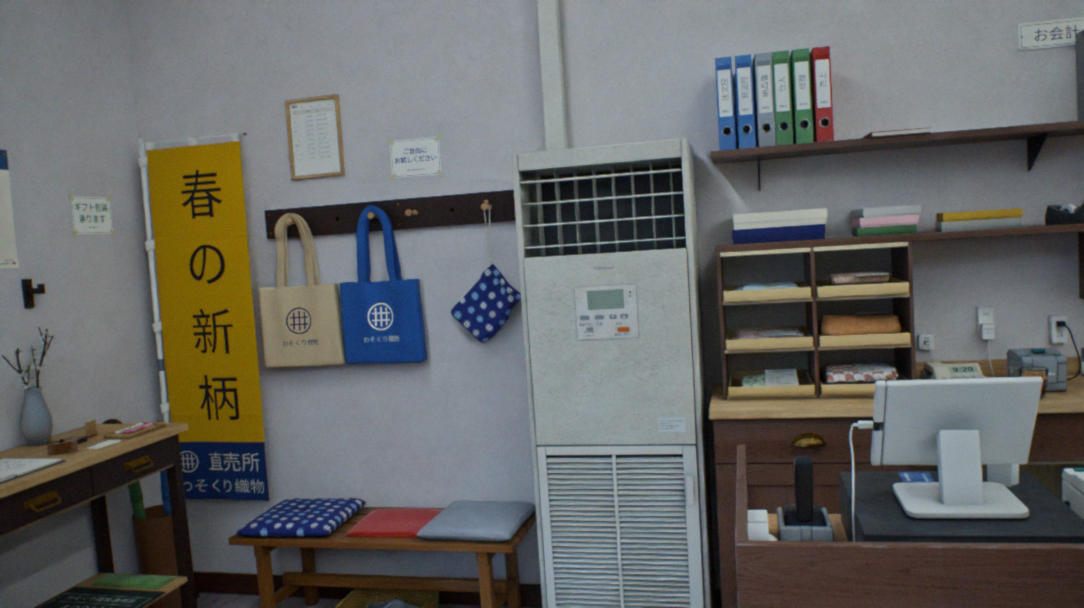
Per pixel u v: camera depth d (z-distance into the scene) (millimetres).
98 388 3311
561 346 2875
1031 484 1425
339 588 3564
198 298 3489
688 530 2833
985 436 1359
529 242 2970
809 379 2865
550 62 3086
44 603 2937
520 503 3220
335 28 3346
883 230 2741
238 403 3490
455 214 3277
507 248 3267
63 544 3098
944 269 2911
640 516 2883
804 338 2716
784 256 3032
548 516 2943
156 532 3295
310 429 3538
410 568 3491
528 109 3197
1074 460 2494
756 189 3033
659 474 2851
